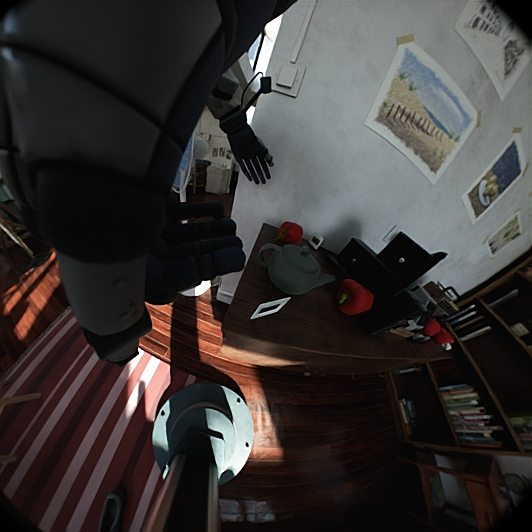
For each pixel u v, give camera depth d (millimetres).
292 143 279
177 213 69
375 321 189
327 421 482
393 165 226
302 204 403
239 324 163
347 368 340
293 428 445
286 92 181
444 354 211
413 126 134
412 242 183
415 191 240
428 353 200
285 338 165
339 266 364
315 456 324
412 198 258
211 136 2324
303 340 169
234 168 4535
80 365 305
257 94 122
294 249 215
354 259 326
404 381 645
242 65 832
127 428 241
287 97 194
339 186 328
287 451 346
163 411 347
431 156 155
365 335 204
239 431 377
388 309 174
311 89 167
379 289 294
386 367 333
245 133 186
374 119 169
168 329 688
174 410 369
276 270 203
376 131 187
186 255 59
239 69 886
